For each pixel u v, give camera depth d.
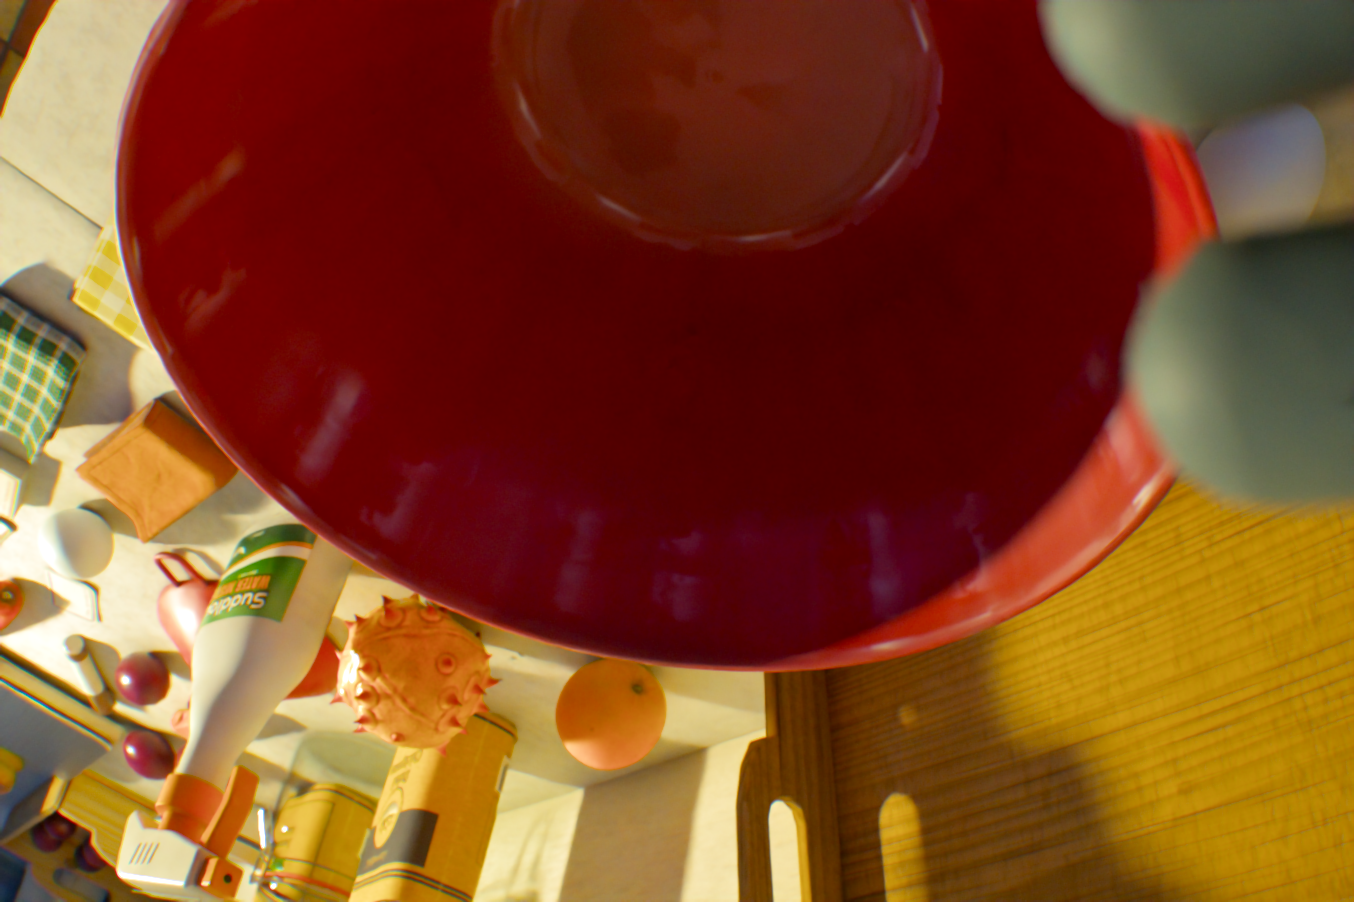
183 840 0.509
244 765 0.959
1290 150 0.334
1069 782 0.472
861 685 0.581
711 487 0.421
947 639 0.356
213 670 0.579
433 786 0.732
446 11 0.362
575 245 0.435
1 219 0.498
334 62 0.334
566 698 0.667
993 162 0.367
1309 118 0.336
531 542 0.407
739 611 0.397
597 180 0.427
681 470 0.425
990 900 0.480
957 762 0.520
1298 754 0.398
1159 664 0.459
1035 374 0.355
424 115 0.385
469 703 0.667
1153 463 0.294
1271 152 0.335
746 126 0.399
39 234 0.502
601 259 0.439
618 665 0.671
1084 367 0.332
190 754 0.551
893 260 0.412
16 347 0.540
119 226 0.278
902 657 0.567
